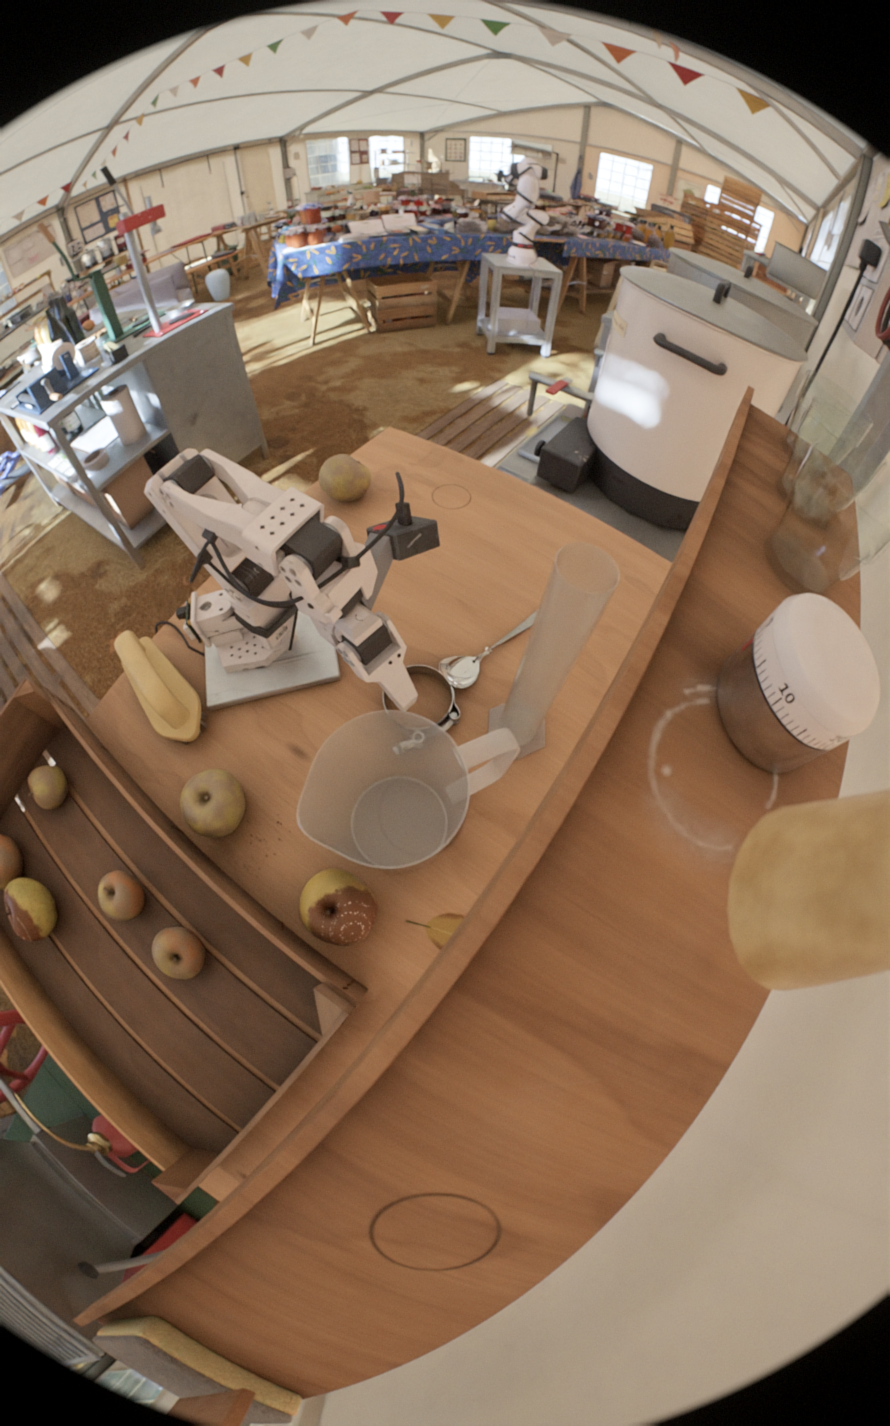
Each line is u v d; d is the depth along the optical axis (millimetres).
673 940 155
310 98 1663
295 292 1927
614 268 2536
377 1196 117
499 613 558
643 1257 141
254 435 1730
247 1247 100
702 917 157
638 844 169
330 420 2003
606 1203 111
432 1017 147
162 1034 376
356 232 1701
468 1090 136
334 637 379
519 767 490
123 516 1526
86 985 390
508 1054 141
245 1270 93
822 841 77
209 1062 369
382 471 655
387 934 430
